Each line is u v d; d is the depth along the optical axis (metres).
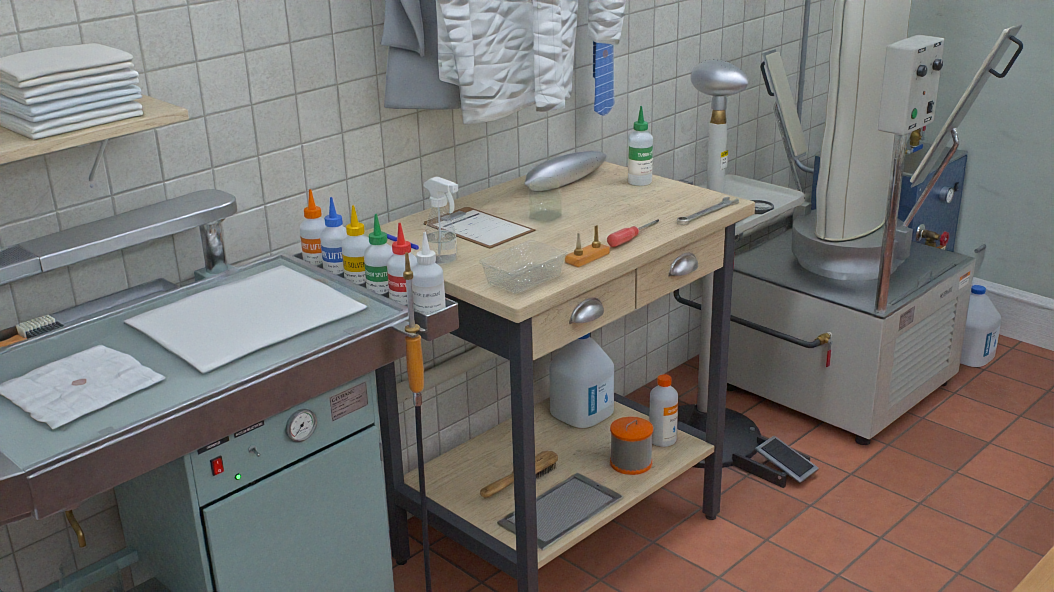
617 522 3.075
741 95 3.675
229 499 1.969
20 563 2.314
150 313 2.101
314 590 2.175
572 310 2.381
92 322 2.099
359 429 2.160
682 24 3.354
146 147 2.253
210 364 1.912
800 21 3.798
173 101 2.266
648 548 2.968
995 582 2.816
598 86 3.039
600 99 3.059
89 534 2.409
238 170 2.417
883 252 3.120
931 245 3.755
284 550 2.091
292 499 2.070
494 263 2.413
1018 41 2.951
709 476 3.015
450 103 2.548
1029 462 3.288
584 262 2.390
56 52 2.003
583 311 2.384
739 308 3.532
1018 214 3.849
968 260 3.512
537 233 2.563
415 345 2.057
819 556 2.922
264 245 2.518
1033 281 3.886
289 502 2.067
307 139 2.520
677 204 2.709
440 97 2.532
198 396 1.825
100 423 1.776
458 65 2.317
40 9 2.036
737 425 3.445
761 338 3.507
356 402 2.133
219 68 2.318
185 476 1.912
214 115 2.340
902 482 3.211
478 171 2.925
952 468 3.269
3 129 1.984
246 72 2.366
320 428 2.088
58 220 2.169
